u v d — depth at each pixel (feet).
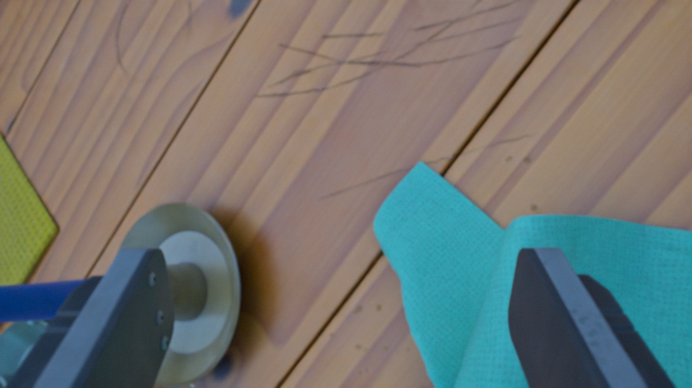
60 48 1.399
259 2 1.092
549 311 0.304
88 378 0.249
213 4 1.148
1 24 1.555
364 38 0.955
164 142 1.171
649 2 0.740
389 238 0.835
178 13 1.197
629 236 0.689
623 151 0.734
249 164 1.048
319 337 0.930
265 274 0.999
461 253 0.790
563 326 0.285
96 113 1.296
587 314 0.288
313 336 0.935
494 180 0.814
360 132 0.937
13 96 1.480
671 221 0.697
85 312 0.288
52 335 0.291
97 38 1.328
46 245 1.316
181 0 1.197
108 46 1.304
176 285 0.980
